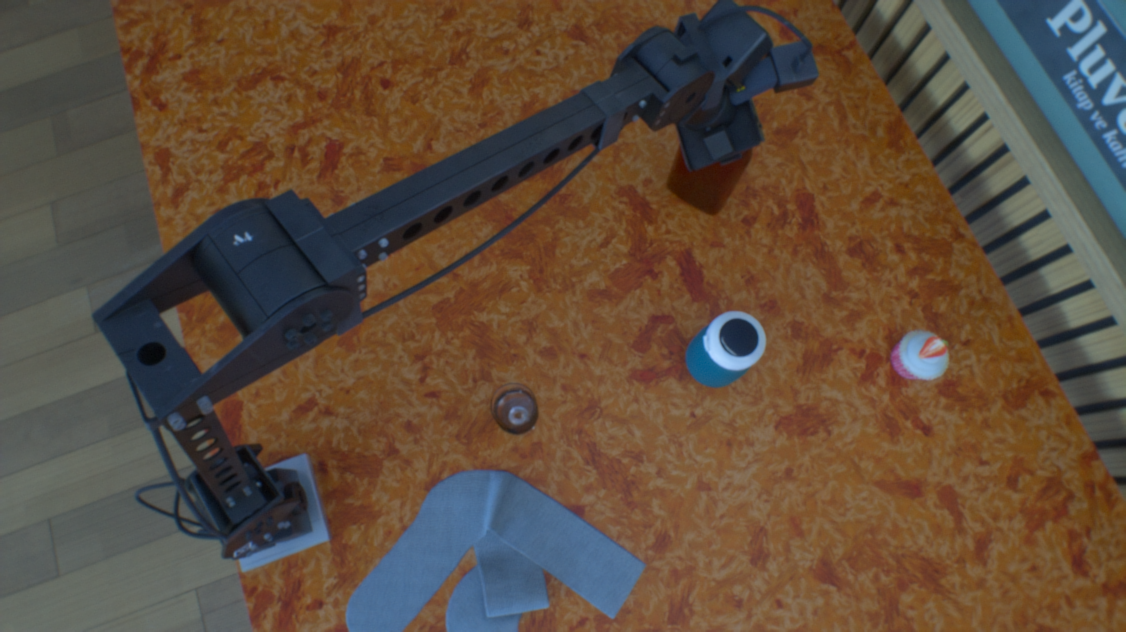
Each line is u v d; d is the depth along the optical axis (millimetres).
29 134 1912
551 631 825
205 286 440
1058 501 865
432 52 1059
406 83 1043
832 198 987
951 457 882
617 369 917
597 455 885
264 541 767
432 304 943
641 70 581
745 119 731
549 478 877
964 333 929
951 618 827
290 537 800
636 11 1080
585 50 1059
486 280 953
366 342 928
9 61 1983
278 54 1059
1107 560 844
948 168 1067
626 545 853
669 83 582
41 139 1907
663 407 902
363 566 847
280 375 915
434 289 949
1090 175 843
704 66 588
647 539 855
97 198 1854
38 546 1596
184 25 1076
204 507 683
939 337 928
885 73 1129
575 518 860
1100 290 843
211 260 399
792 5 1083
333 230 433
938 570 843
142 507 1622
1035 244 953
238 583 1574
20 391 1702
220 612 1556
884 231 972
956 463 880
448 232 973
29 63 1981
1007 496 868
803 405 902
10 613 1553
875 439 889
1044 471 876
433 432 893
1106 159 811
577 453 885
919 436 890
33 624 1546
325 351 924
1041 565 843
